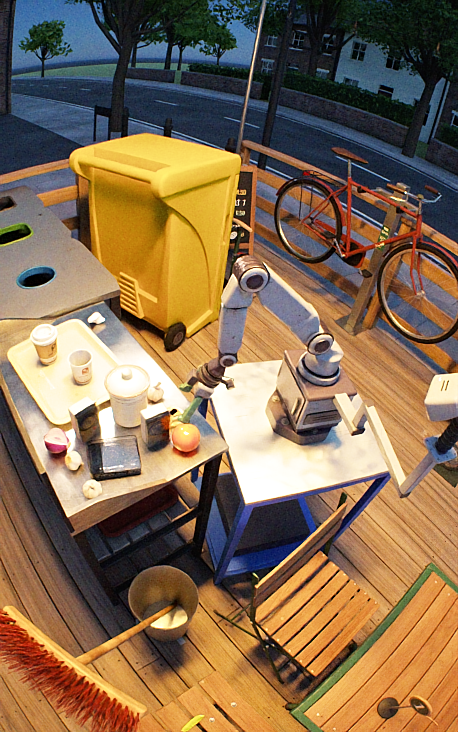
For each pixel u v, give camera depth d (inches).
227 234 99.97
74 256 68.71
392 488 88.90
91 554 42.86
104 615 61.68
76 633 58.17
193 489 58.42
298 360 47.46
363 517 82.88
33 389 46.57
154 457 43.92
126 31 223.96
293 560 44.60
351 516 59.57
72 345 53.71
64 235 74.16
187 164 74.09
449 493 89.48
